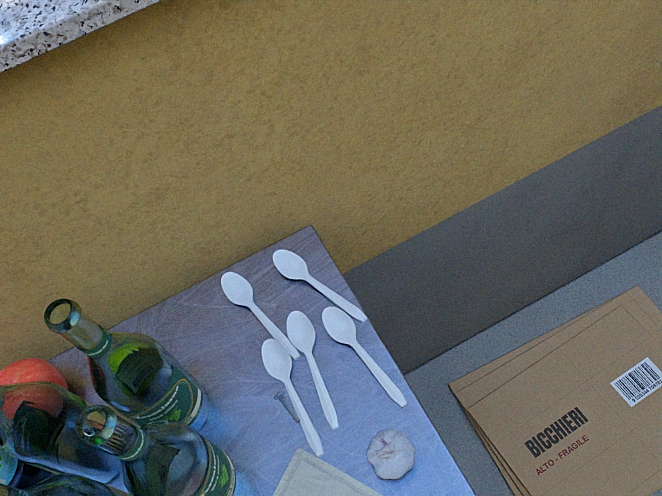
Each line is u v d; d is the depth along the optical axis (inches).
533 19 30.65
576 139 42.33
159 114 24.37
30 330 30.63
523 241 51.55
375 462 25.90
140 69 22.46
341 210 35.48
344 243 38.40
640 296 63.55
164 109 24.31
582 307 64.16
